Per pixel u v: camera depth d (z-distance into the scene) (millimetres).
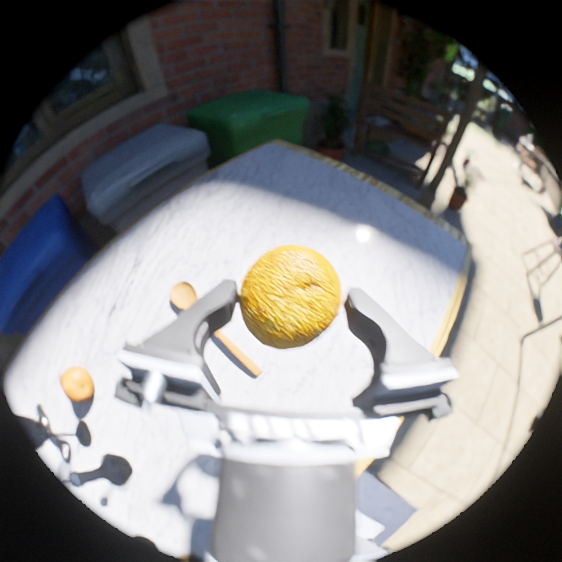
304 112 826
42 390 248
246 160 591
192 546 134
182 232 445
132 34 376
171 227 457
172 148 552
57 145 495
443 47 1195
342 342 309
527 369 776
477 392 812
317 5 706
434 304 327
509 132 3827
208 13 493
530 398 659
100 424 236
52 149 484
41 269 387
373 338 115
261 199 484
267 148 628
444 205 1622
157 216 484
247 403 270
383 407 75
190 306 114
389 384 71
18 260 349
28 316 394
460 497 479
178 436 241
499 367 852
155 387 67
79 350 306
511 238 1409
